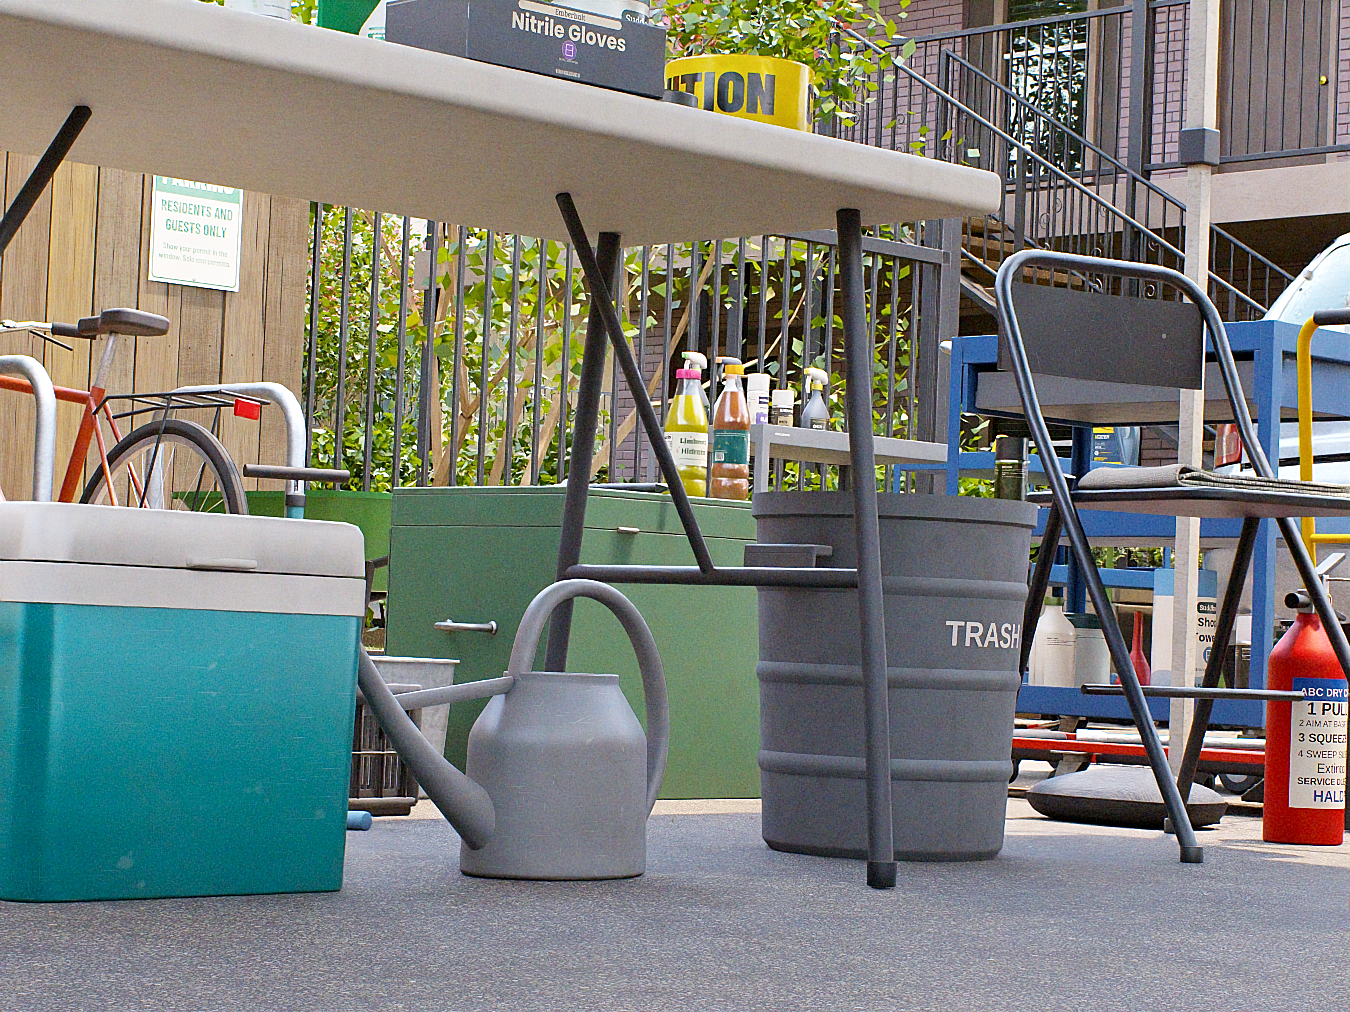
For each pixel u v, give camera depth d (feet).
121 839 8.524
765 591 11.656
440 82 8.515
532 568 14.576
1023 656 12.980
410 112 8.707
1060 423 20.170
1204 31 14.852
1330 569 13.629
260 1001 6.404
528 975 7.085
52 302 26.616
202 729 8.713
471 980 6.939
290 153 9.560
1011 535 11.499
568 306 31.386
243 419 28.076
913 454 29.622
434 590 15.083
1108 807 14.165
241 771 8.814
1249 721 17.792
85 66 8.181
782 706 11.527
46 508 8.390
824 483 34.164
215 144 9.439
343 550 9.072
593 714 9.917
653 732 10.379
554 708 9.856
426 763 9.611
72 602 8.389
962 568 11.343
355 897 8.924
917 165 9.969
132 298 27.203
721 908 9.045
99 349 26.953
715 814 13.851
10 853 8.367
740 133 9.375
